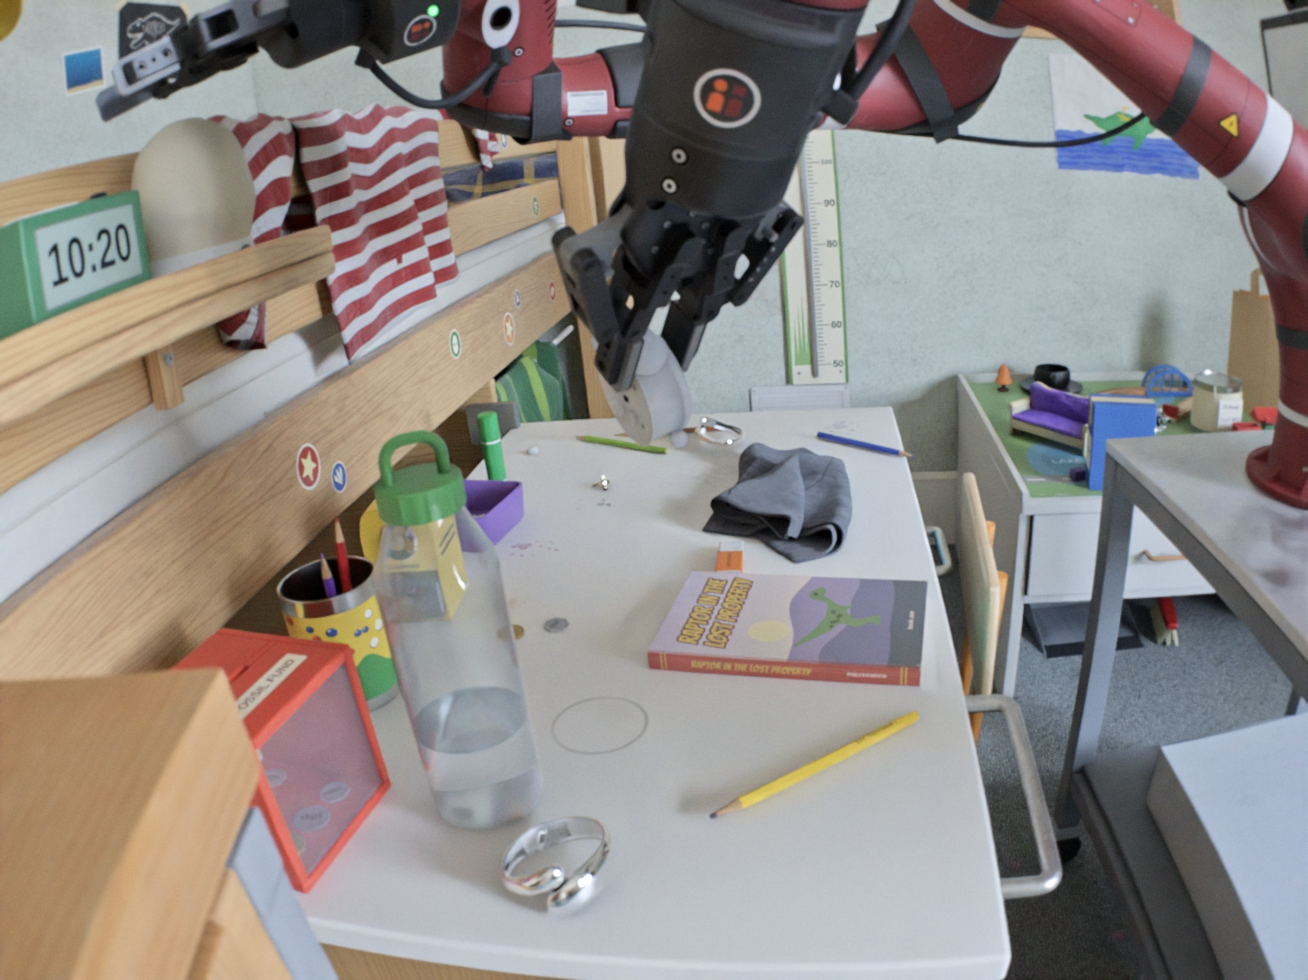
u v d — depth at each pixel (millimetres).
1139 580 1546
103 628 535
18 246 362
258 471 733
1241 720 1515
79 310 348
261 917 204
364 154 890
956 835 481
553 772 580
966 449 2130
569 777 574
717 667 664
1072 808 1244
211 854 185
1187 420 1814
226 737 208
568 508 989
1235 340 1814
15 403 308
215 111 2053
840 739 579
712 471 1046
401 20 484
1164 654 1780
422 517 464
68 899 133
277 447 763
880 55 337
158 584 598
